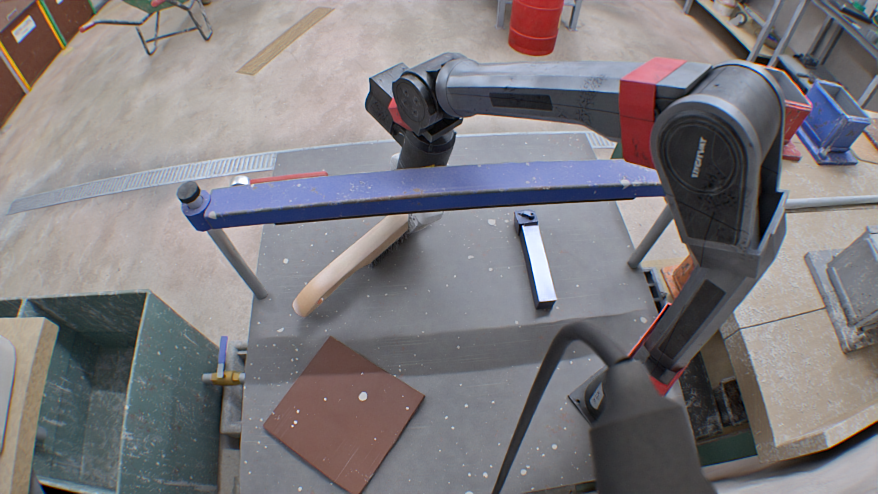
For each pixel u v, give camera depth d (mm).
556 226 645
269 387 510
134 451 700
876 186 586
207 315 1371
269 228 648
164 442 820
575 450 464
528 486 443
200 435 995
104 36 2792
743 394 425
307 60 2225
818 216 536
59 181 1786
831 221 531
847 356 402
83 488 638
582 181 411
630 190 418
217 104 2035
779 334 429
